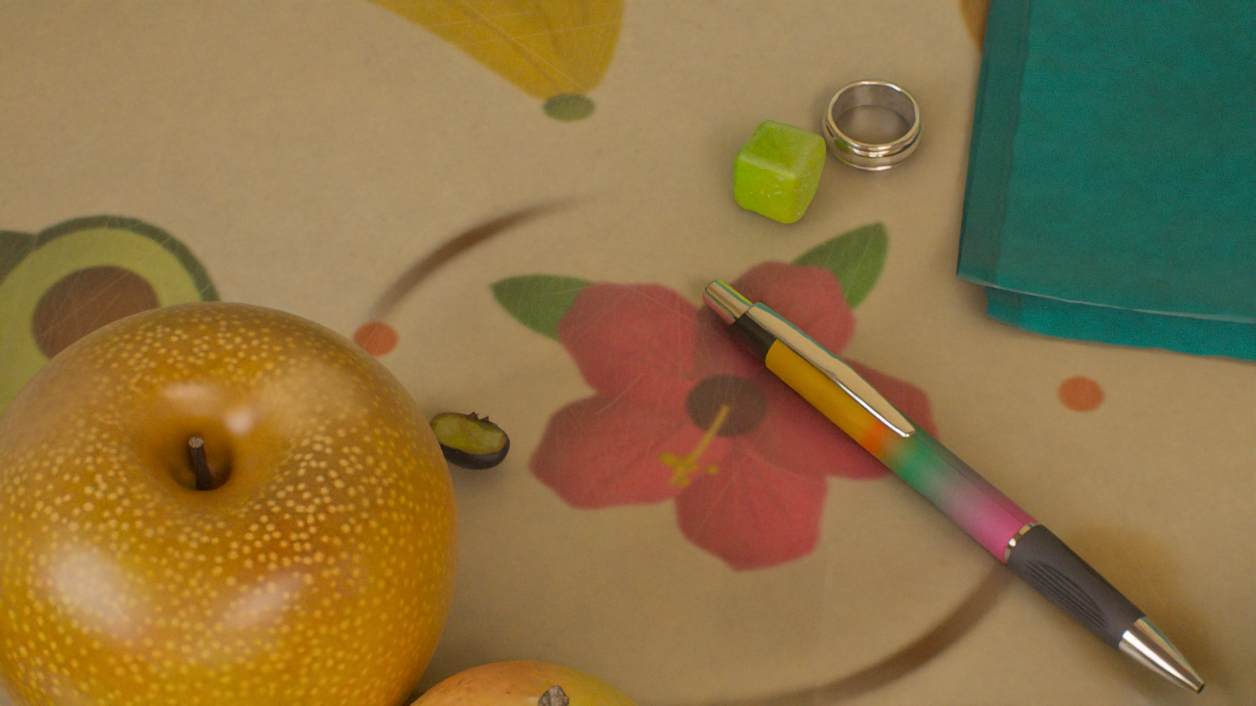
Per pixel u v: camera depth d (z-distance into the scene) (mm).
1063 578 693
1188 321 746
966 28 805
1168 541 712
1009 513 702
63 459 623
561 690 588
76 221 769
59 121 788
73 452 623
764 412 734
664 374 741
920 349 745
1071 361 742
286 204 772
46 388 637
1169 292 745
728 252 762
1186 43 796
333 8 810
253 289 756
